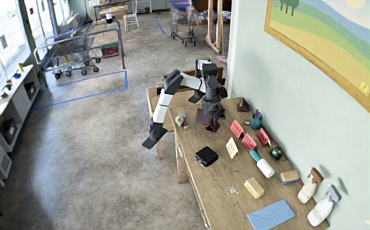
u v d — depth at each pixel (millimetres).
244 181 1161
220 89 1321
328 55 771
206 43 5175
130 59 4520
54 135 2751
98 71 4164
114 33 6182
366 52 574
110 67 4269
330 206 814
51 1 4942
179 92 1948
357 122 708
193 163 1262
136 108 3174
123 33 6096
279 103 1259
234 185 1144
